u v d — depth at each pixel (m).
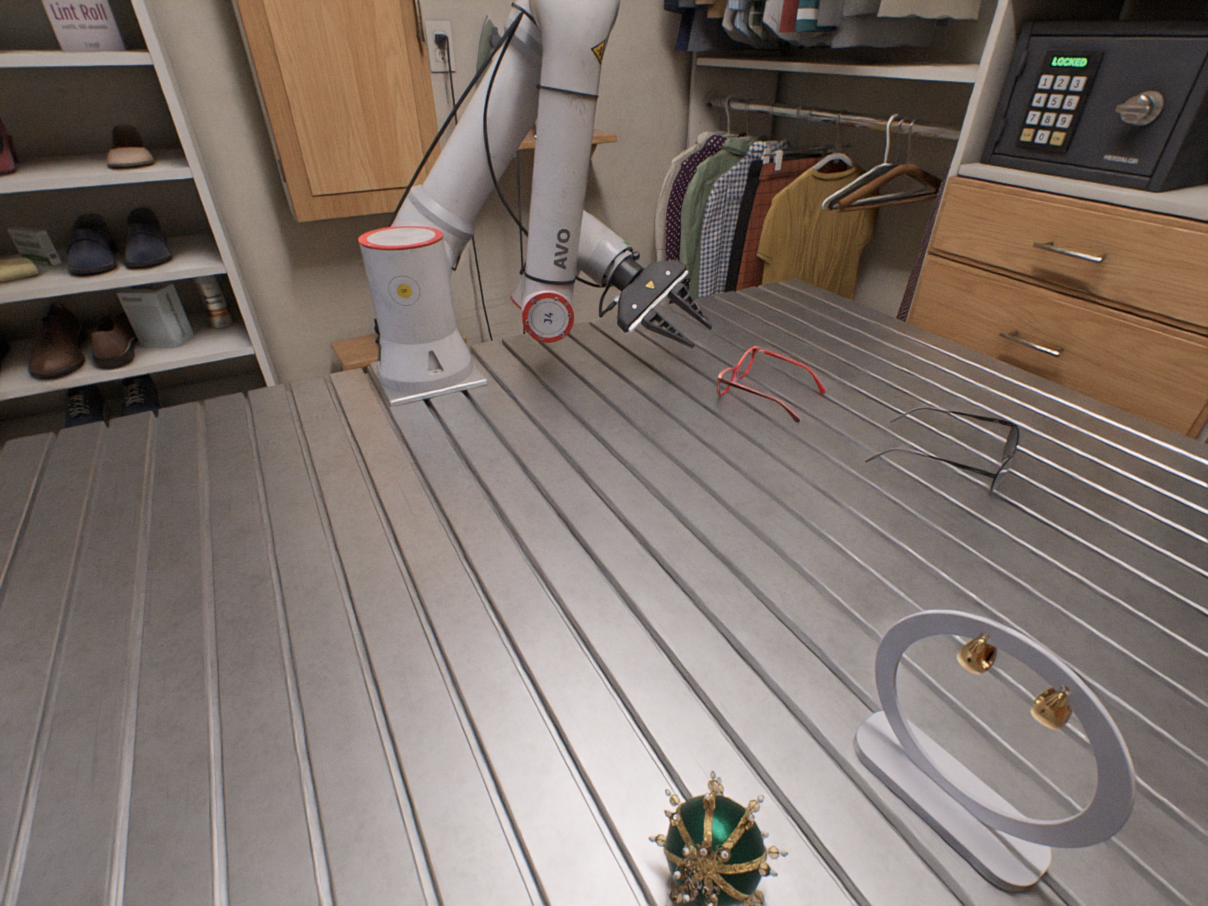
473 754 0.487
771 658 0.561
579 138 0.820
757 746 0.492
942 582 0.638
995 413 0.925
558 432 0.877
